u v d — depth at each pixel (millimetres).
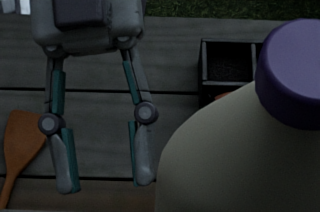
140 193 850
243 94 285
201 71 878
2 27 957
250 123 276
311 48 255
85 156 871
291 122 256
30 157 857
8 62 931
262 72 253
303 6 2077
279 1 2082
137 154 528
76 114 898
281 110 254
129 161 870
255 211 291
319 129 257
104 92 921
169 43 953
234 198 290
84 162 867
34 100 905
